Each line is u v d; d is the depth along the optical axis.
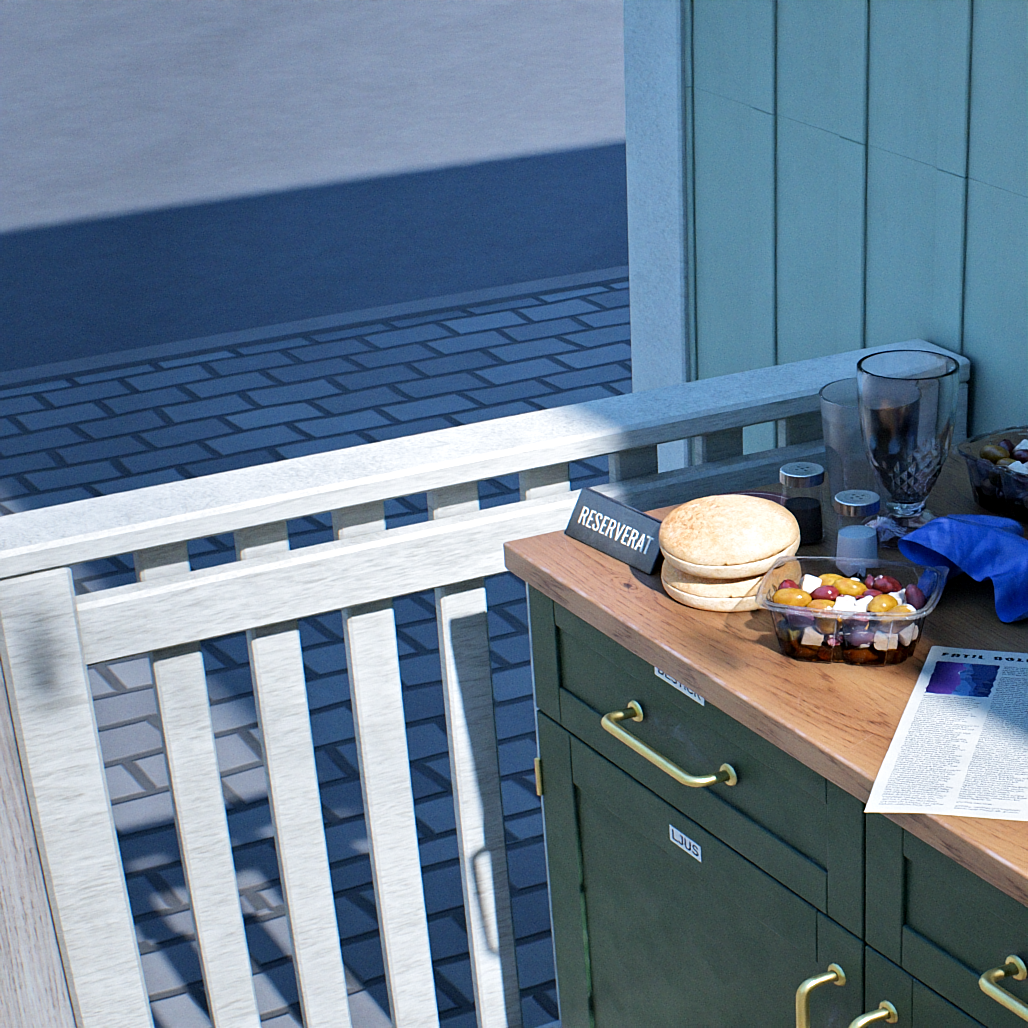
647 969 2.290
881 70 2.586
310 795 2.380
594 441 2.358
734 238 2.896
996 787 1.822
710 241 2.939
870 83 2.607
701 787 2.094
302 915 2.427
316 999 2.476
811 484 2.205
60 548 2.088
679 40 2.857
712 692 1.988
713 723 2.045
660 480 2.442
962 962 1.850
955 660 2.020
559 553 2.203
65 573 2.101
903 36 2.541
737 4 2.764
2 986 2.175
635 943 2.294
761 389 2.479
